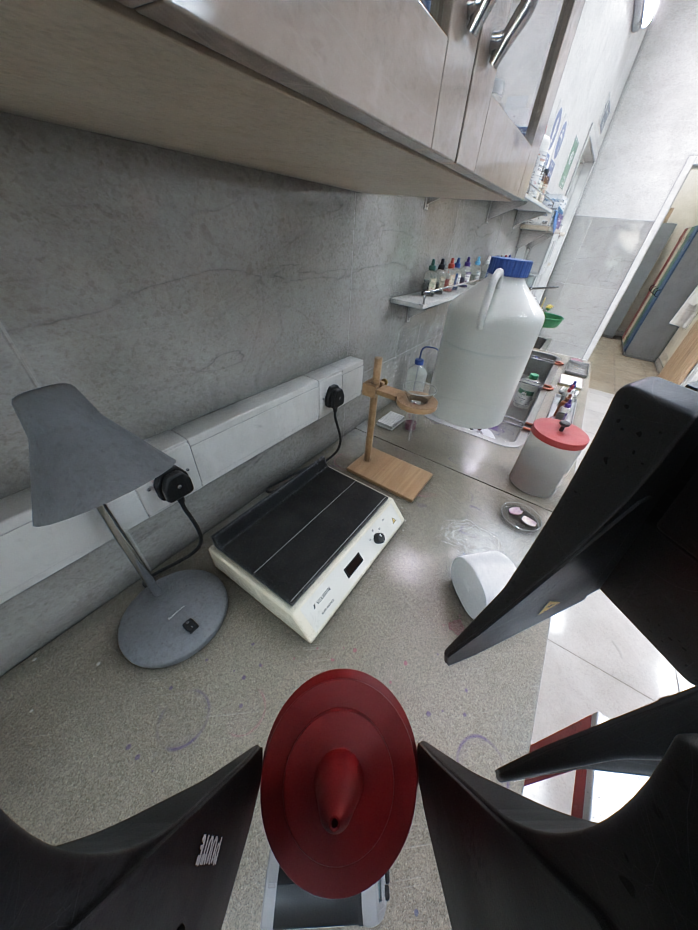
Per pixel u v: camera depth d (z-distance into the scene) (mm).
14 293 301
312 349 693
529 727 428
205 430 493
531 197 1138
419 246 901
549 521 109
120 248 353
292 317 607
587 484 100
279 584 493
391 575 596
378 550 614
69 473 238
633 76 2657
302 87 152
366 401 1012
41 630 448
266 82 148
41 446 239
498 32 249
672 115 2644
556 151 1712
